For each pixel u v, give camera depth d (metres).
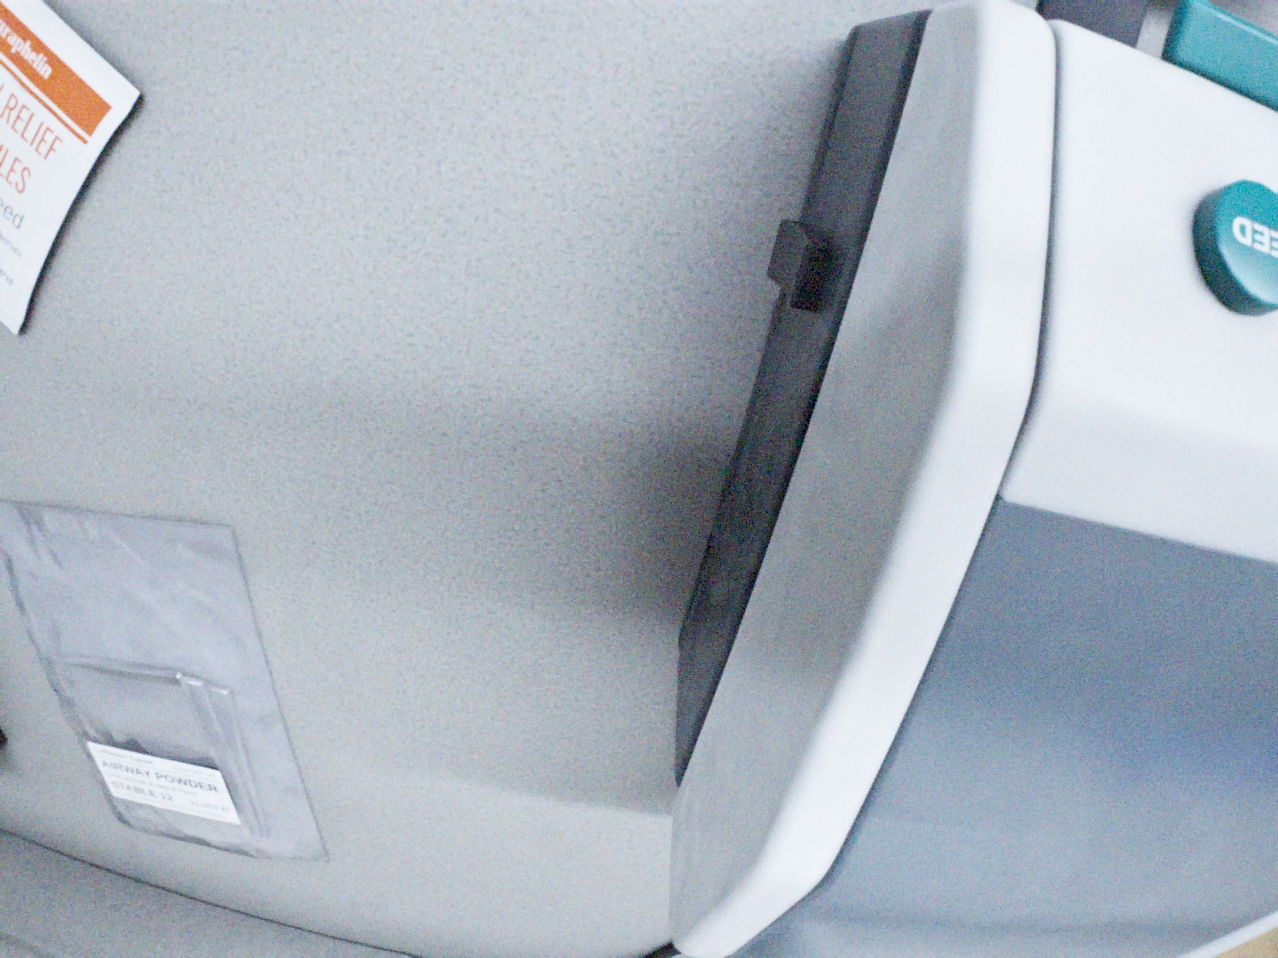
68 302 0.231
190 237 0.219
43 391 0.247
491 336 0.226
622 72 0.192
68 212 0.218
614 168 0.202
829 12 0.180
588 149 0.201
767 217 0.205
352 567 0.266
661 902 0.338
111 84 0.196
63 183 0.208
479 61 0.193
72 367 0.242
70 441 0.255
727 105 0.193
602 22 0.186
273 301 0.226
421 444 0.243
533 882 0.338
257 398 0.241
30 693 0.321
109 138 0.207
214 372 0.238
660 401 0.230
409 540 0.259
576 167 0.203
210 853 0.359
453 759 0.304
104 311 0.232
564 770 0.301
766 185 0.201
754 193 0.202
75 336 0.236
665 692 0.278
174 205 0.215
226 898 0.379
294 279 0.222
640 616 0.264
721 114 0.194
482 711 0.290
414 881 0.347
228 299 0.227
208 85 0.199
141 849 0.368
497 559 0.259
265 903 0.375
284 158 0.207
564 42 0.189
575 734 0.292
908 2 0.177
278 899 0.371
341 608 0.275
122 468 0.258
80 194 0.215
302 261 0.220
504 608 0.268
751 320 0.217
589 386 0.230
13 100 0.196
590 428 0.236
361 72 0.196
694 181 0.202
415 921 0.365
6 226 0.215
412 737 0.301
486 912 0.354
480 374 0.231
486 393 0.233
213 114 0.202
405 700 0.292
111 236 0.220
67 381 0.244
